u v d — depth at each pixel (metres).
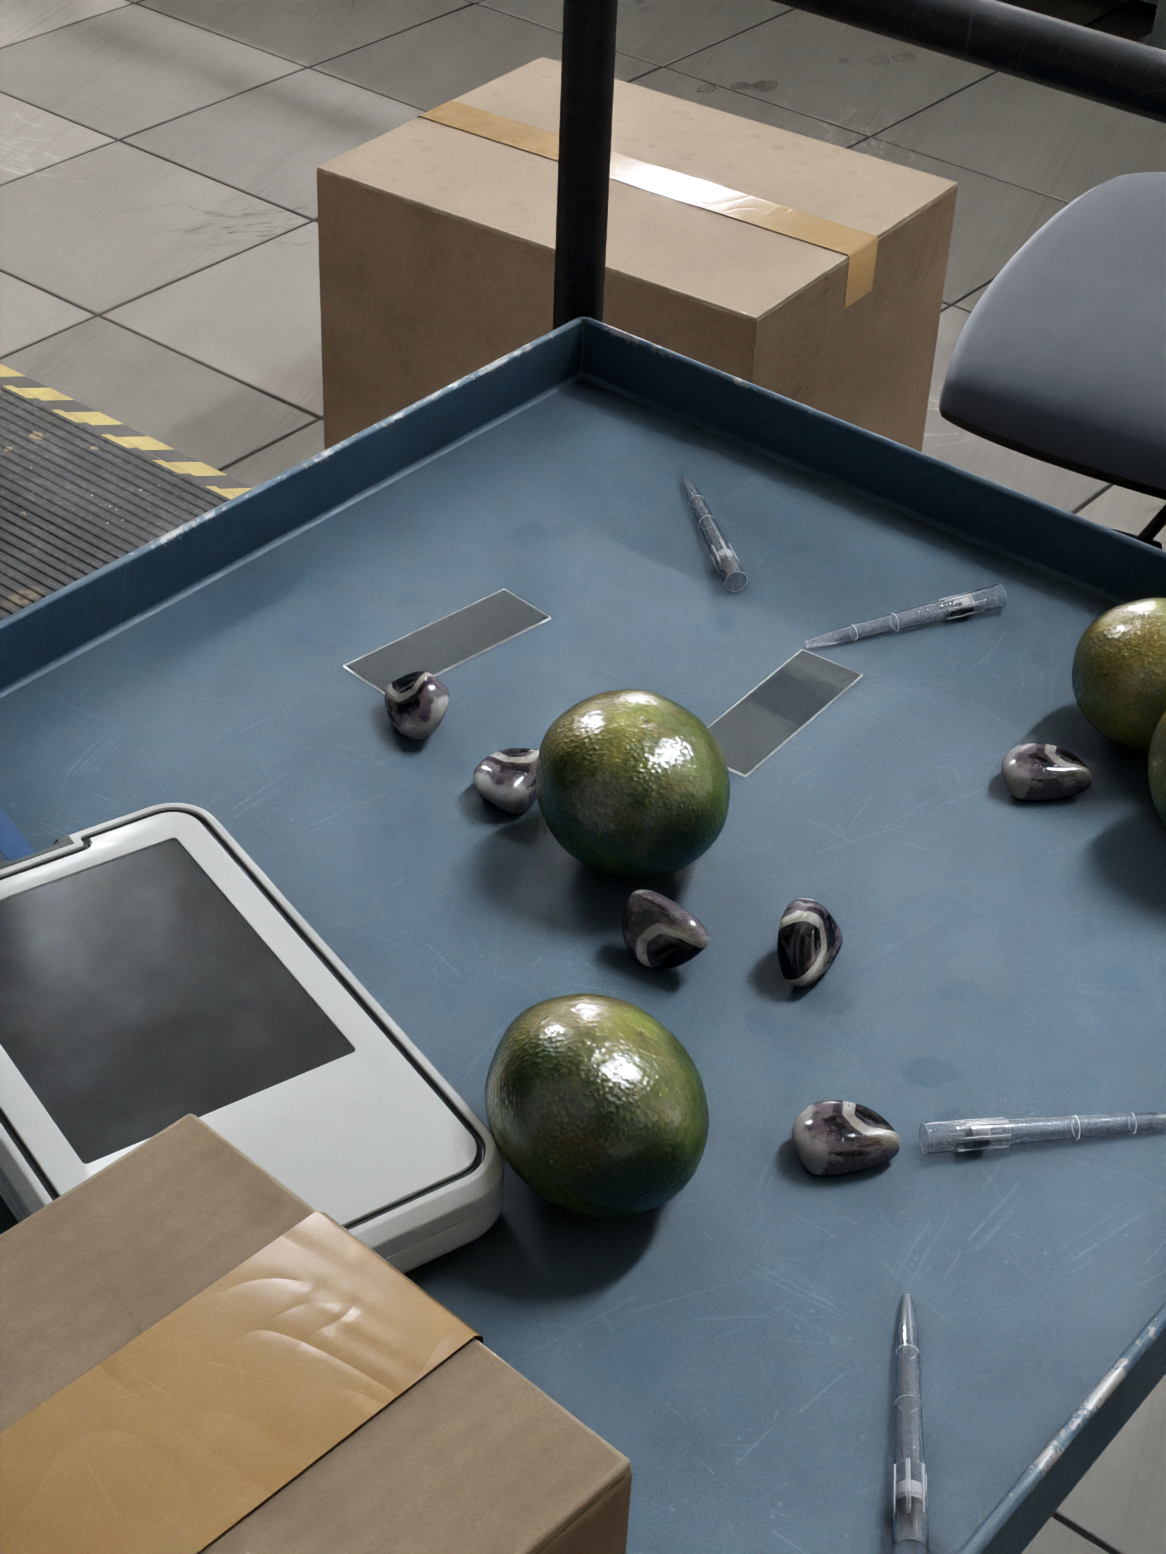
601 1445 0.487
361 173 2.182
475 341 2.179
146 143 3.099
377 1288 0.515
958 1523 0.594
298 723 0.842
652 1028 0.660
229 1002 0.692
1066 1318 0.646
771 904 0.775
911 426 2.332
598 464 0.988
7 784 0.809
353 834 0.795
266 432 2.534
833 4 0.946
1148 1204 0.679
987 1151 0.693
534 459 0.990
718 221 2.130
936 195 2.188
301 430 2.539
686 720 0.770
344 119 3.182
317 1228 0.527
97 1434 0.483
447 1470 0.481
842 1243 0.663
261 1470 0.478
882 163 2.240
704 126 2.292
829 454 0.980
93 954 0.706
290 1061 0.675
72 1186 0.634
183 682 0.858
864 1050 0.723
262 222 2.929
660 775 0.750
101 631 0.876
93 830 0.750
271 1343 0.502
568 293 1.036
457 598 0.907
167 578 0.892
